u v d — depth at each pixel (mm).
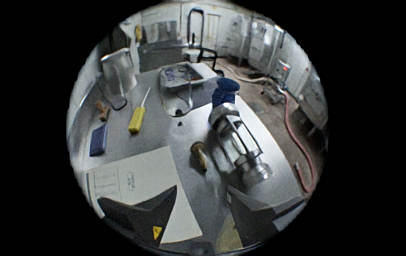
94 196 140
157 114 308
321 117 905
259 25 1280
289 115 1683
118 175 192
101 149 213
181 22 1940
